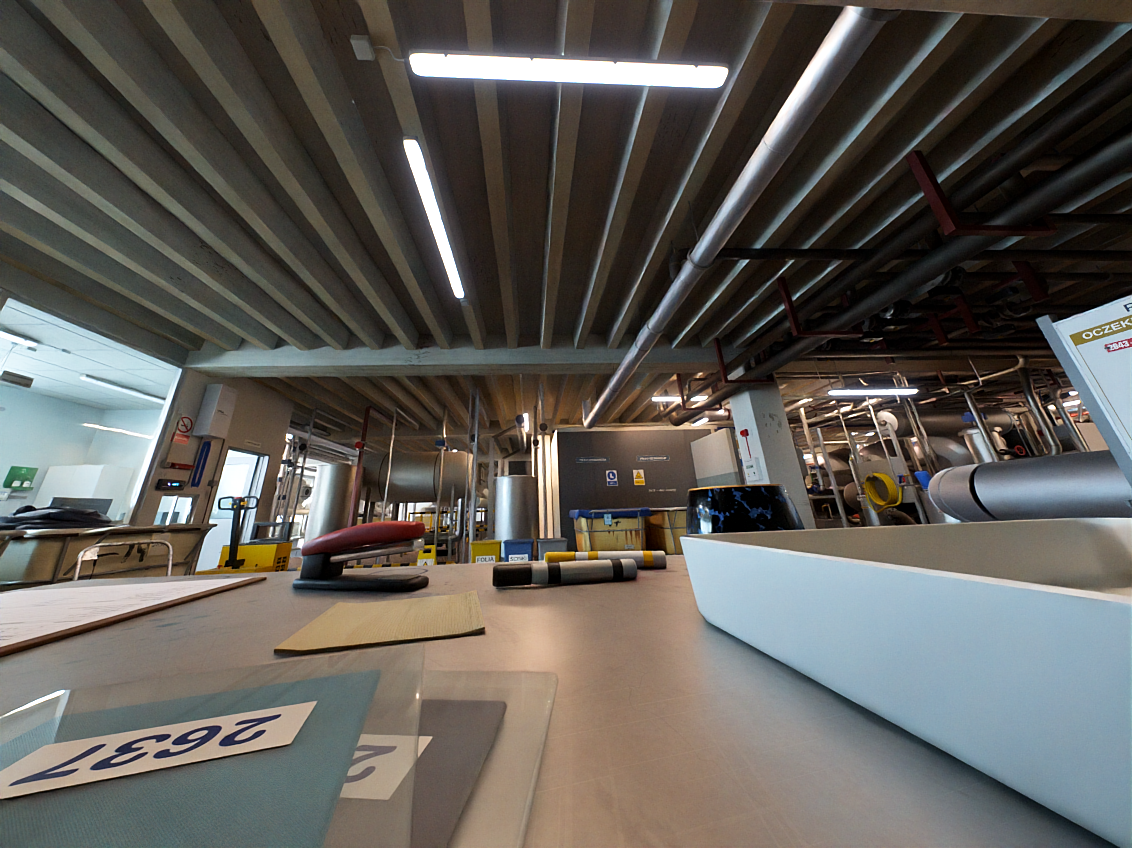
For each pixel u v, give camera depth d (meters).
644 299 4.240
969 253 2.355
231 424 5.253
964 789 0.078
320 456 10.190
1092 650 0.062
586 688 0.128
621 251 3.438
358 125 2.203
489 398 7.682
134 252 3.025
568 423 9.546
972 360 5.232
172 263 3.330
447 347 4.759
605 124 2.301
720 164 2.597
